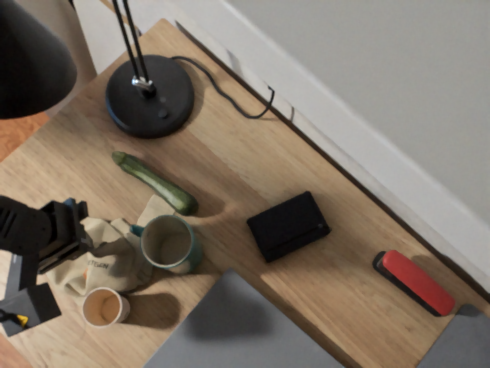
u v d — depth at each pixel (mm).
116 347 685
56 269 678
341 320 703
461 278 764
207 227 724
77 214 567
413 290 668
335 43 200
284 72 211
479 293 757
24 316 495
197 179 738
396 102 196
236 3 202
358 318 705
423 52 201
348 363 692
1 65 393
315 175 746
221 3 204
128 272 669
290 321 678
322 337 698
